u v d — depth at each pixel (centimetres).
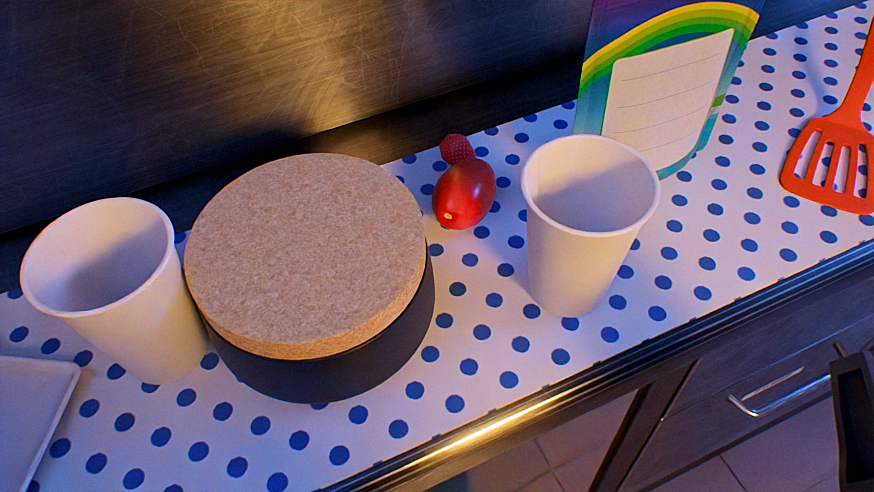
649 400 76.1
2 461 43.6
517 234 55.5
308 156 48.7
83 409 46.6
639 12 45.2
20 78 46.7
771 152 60.8
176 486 43.1
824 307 79.5
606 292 51.7
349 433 45.1
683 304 50.9
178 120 54.7
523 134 63.0
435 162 61.0
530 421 46.7
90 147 53.0
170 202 58.9
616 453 89.2
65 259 42.8
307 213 45.3
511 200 57.9
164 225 42.1
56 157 52.4
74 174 54.2
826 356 102.2
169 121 54.4
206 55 51.5
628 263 53.4
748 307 51.3
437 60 61.9
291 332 39.5
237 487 43.0
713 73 51.8
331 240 43.8
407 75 61.7
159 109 53.2
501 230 55.8
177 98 53.2
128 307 38.7
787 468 134.1
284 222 44.8
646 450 95.7
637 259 53.6
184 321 44.3
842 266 53.6
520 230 55.8
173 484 43.2
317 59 56.2
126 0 46.0
